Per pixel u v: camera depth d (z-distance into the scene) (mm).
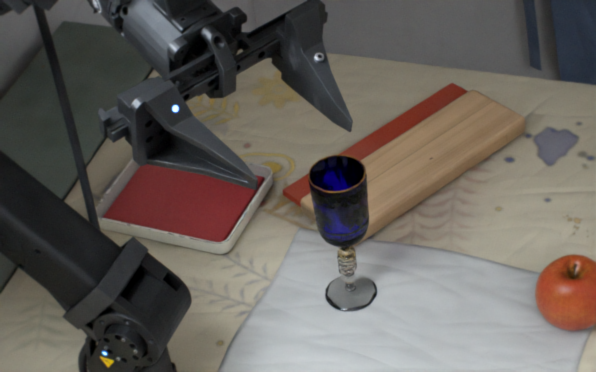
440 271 1362
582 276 1266
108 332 1180
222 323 1341
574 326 1270
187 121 883
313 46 925
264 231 1428
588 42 2155
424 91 1569
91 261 1176
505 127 1471
